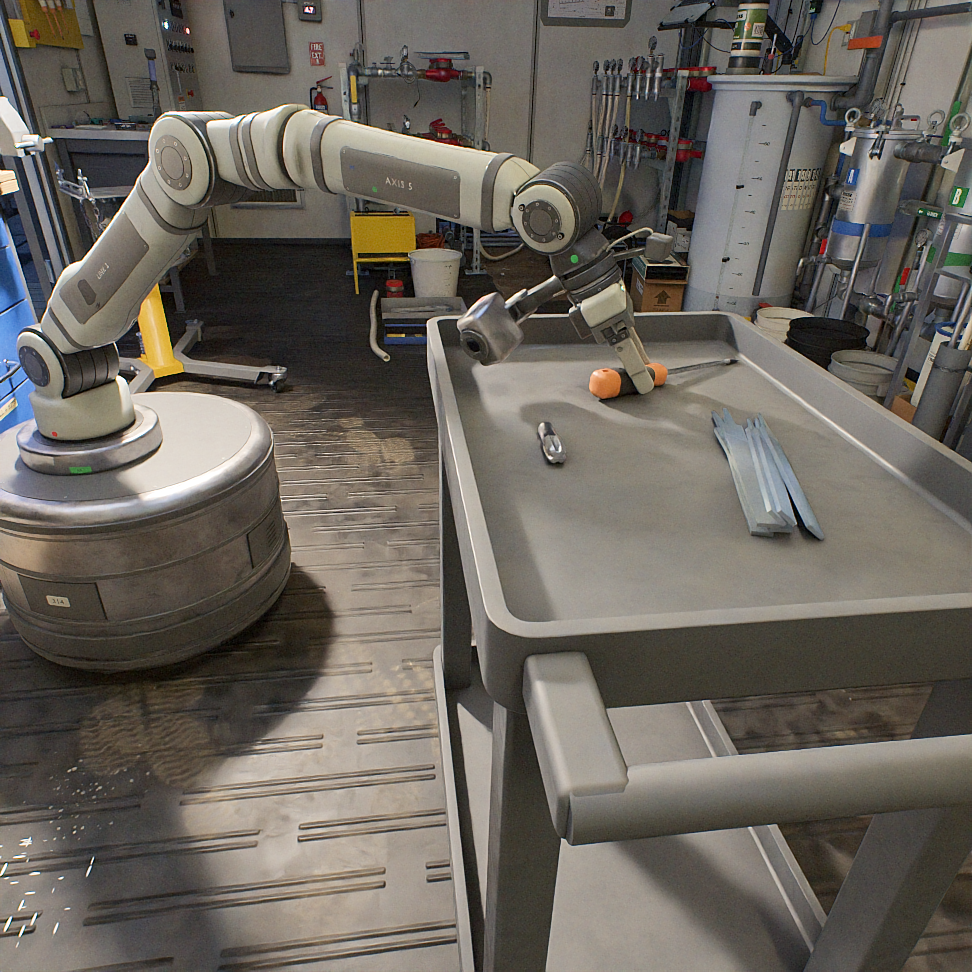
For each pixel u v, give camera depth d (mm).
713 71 3921
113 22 3964
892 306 2770
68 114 3568
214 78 4912
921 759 364
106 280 1164
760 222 3455
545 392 870
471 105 5197
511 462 706
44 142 1674
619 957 879
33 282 4301
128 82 4100
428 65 5038
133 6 3940
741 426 758
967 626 461
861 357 2759
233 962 1031
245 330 3597
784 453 737
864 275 3456
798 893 922
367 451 2451
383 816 1235
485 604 442
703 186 3616
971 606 453
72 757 1330
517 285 4524
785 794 350
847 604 451
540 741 382
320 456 2410
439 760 1338
